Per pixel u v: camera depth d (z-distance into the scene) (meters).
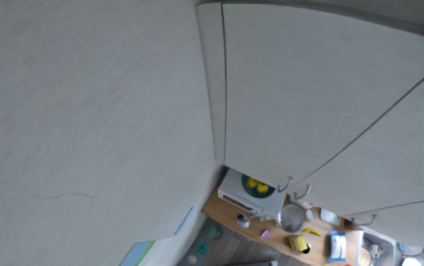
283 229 0.789
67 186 0.153
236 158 0.635
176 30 0.211
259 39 0.207
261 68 0.254
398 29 0.063
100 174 0.200
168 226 0.582
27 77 0.079
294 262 1.224
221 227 1.736
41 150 0.113
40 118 0.103
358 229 0.603
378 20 0.080
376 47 0.093
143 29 0.162
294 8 0.131
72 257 0.179
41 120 0.105
